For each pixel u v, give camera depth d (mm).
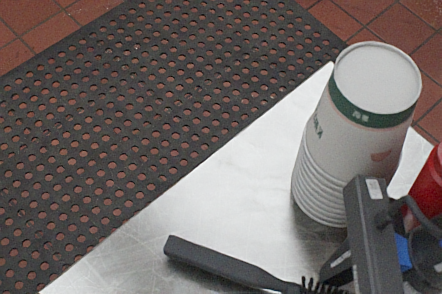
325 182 690
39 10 2094
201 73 2005
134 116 1914
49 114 1903
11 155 1831
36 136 1858
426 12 2181
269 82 1995
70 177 1807
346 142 638
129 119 1903
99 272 708
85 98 1931
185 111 1934
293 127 813
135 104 1930
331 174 679
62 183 1790
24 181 1787
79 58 2008
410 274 582
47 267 1676
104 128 1884
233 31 2086
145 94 1949
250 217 750
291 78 2007
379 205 588
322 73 857
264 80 1998
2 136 1852
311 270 723
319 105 659
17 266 1667
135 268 713
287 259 728
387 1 2195
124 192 1788
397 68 630
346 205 604
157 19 2101
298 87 844
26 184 1783
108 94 1942
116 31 2061
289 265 724
